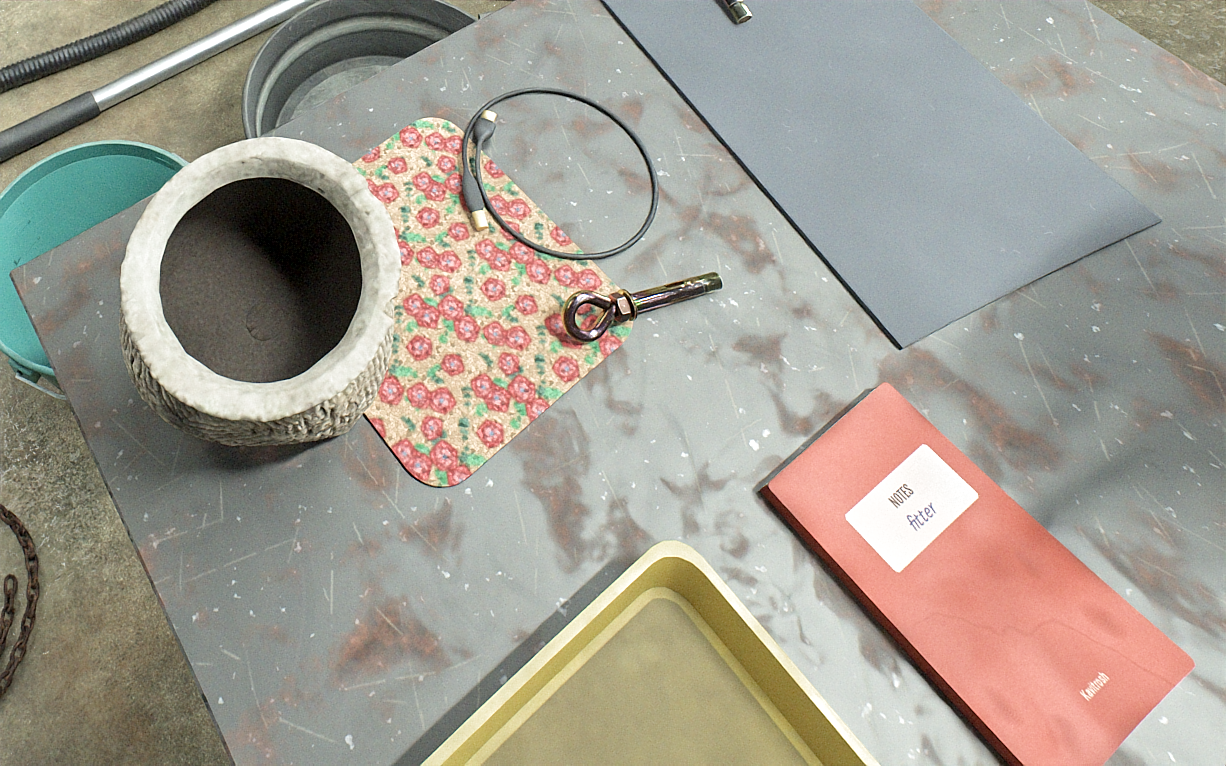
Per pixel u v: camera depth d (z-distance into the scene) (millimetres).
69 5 1765
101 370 666
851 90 777
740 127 760
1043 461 629
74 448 1334
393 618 582
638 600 581
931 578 582
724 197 731
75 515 1287
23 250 1327
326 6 1563
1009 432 638
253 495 621
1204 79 784
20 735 1160
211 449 636
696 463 628
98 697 1177
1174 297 688
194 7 1726
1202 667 579
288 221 676
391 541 605
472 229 716
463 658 571
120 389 659
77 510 1291
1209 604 594
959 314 676
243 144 594
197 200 590
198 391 528
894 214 717
